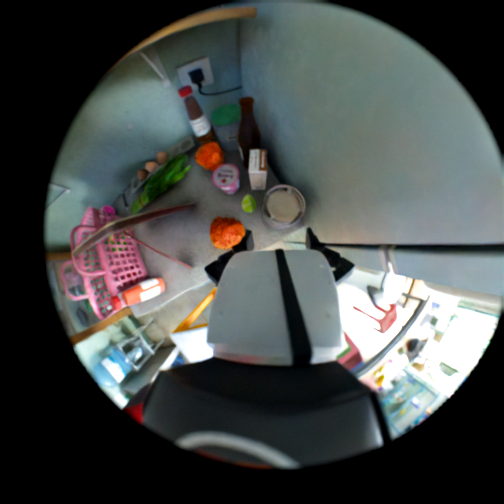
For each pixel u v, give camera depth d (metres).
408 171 0.075
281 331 0.054
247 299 0.074
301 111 0.148
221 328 0.056
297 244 0.658
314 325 0.057
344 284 1.232
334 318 0.061
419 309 0.599
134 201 0.262
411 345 0.438
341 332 0.054
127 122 0.113
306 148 0.201
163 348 0.829
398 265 0.134
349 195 0.175
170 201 0.312
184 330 0.360
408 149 0.064
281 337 0.051
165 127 0.229
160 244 0.300
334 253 0.136
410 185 0.080
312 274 0.094
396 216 0.113
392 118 0.058
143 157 0.255
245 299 0.074
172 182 0.297
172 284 0.299
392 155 0.082
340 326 0.057
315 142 0.172
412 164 0.068
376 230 0.155
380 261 0.170
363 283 0.867
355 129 0.101
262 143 0.361
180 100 0.181
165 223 0.307
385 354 0.485
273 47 0.068
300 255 0.119
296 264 0.105
